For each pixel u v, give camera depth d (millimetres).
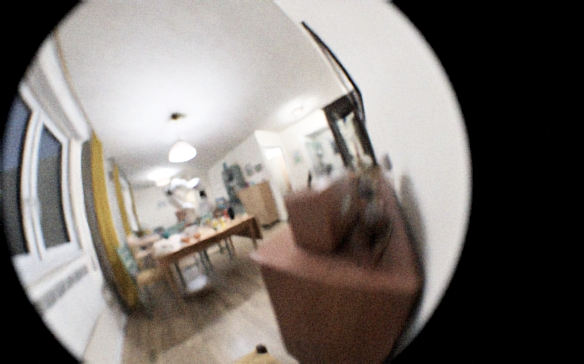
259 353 299
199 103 1770
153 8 436
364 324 138
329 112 1343
